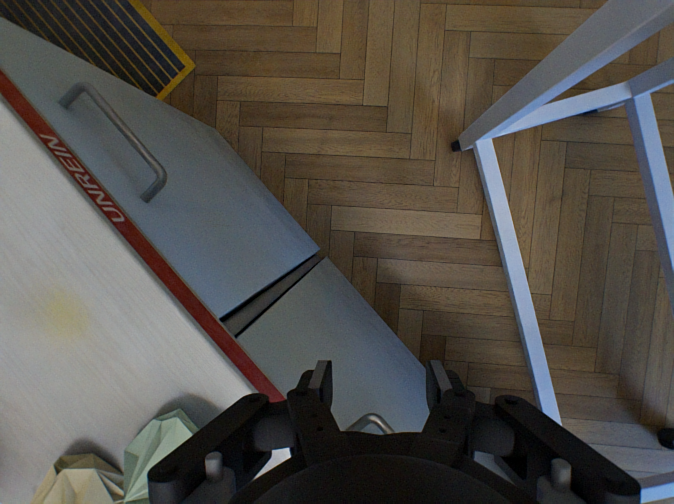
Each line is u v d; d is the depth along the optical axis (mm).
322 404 145
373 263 1168
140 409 288
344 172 1155
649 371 1127
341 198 1161
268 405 161
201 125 930
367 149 1144
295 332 489
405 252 1158
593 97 889
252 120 1165
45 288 287
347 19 1121
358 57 1126
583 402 1149
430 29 1104
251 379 291
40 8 1189
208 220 519
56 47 511
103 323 285
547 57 506
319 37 1131
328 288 803
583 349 1137
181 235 421
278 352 411
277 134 1162
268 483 112
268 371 366
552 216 1116
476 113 1112
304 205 1172
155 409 287
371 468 75
